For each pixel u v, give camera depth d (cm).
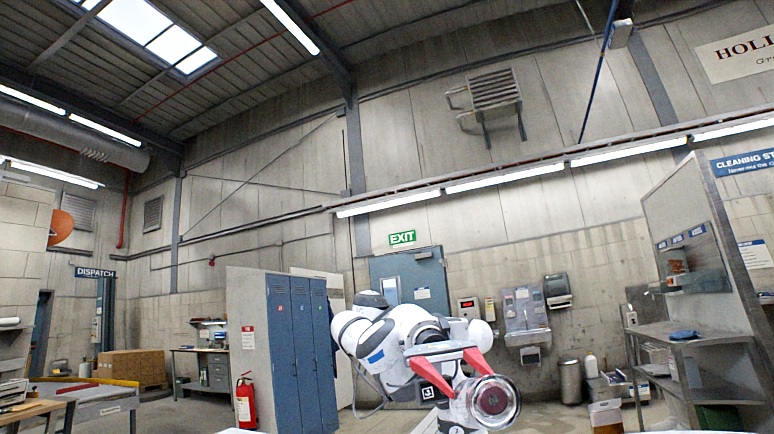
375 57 577.5
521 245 426.1
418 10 485.8
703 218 161.3
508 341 368.1
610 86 417.0
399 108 536.1
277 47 527.7
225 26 458.5
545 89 452.9
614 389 295.6
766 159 327.7
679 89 379.1
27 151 579.2
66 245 621.2
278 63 565.8
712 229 154.4
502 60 485.0
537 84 458.8
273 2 377.9
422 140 509.3
